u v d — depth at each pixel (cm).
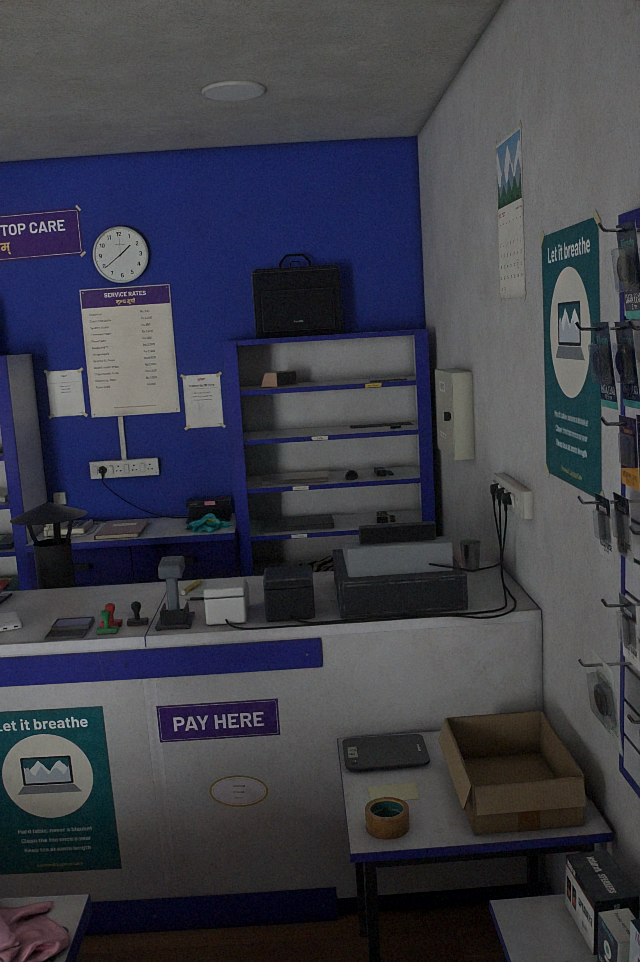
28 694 241.8
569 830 190.8
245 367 421.0
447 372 324.4
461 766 199.8
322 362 421.7
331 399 424.7
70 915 140.7
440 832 193.6
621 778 185.3
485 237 281.9
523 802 188.8
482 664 244.1
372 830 193.4
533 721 224.4
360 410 426.0
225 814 249.4
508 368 263.5
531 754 225.4
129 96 310.9
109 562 391.7
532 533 247.9
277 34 255.8
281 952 243.0
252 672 242.5
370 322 420.2
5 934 132.5
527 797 189.0
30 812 247.6
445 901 258.3
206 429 426.3
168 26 243.0
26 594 288.0
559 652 227.7
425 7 240.2
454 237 334.0
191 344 419.5
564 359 207.6
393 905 258.0
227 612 244.7
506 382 267.2
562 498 217.0
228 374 383.5
